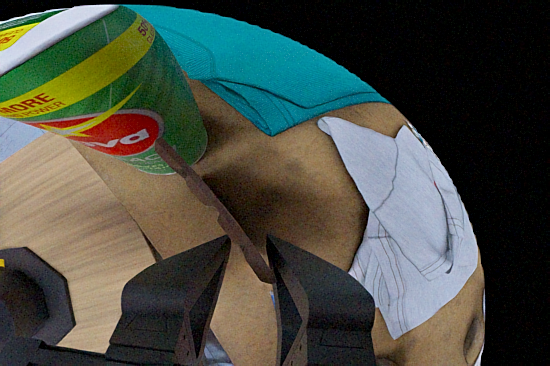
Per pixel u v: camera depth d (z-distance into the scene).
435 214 0.095
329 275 0.068
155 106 0.072
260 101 0.116
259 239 0.183
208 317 0.109
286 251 0.092
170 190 0.190
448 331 0.132
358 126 0.101
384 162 0.109
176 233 0.204
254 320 0.212
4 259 0.392
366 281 0.154
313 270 0.073
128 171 0.193
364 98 0.074
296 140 0.139
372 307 0.052
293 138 0.139
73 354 0.084
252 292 0.203
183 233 0.202
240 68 0.105
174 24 0.092
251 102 0.118
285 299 0.099
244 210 0.178
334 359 0.054
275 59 0.084
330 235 0.161
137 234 0.316
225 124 0.152
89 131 0.079
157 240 0.212
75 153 0.293
